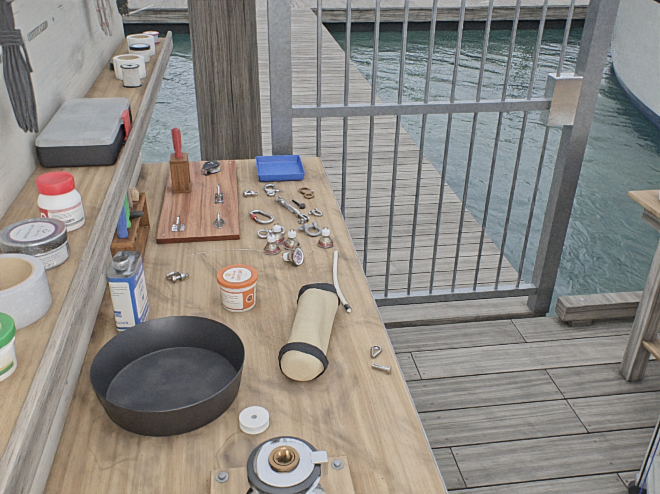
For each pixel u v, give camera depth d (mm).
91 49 1646
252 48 2707
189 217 1961
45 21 1254
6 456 528
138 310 1449
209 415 1201
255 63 2768
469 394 2623
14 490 523
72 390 1280
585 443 2401
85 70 1563
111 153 1136
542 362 2813
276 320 1522
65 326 690
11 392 627
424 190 4455
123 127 1251
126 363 1357
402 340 2935
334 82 7021
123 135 1245
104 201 964
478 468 2284
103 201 965
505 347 2902
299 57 8079
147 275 1692
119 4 1920
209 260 1767
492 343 2928
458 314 3126
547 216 2941
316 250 1828
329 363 1384
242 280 1520
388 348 1434
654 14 7015
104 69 1770
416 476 1119
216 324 1380
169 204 2041
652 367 2801
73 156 1126
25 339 700
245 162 2424
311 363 1293
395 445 1181
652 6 7063
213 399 1179
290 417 1239
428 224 3988
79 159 1130
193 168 2314
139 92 1575
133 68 1590
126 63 1654
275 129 2485
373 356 1397
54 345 657
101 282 1590
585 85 2596
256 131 2884
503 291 3074
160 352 1403
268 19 2294
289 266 1746
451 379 2703
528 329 3028
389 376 1350
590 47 2521
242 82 2722
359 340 1458
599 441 2412
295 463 933
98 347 1421
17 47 946
